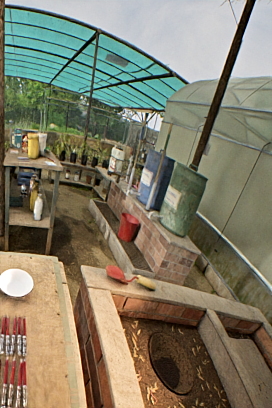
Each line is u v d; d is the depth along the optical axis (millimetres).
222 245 1717
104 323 685
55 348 585
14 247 2171
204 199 1951
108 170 2874
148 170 1725
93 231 2502
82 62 3703
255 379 588
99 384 650
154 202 1834
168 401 609
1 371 544
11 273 758
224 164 1470
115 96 5530
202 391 613
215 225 1805
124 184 2468
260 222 1101
